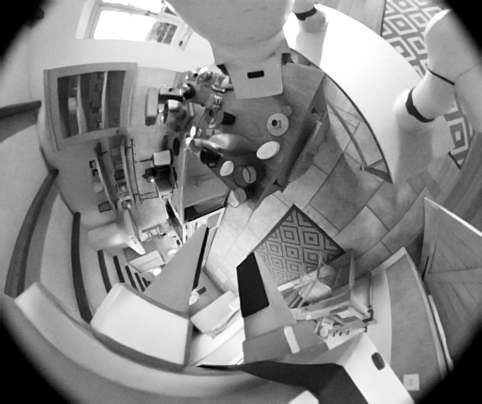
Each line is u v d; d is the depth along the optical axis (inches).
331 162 38.69
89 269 17.67
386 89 5.62
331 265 44.35
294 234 56.24
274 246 66.40
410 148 5.90
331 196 41.40
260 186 20.16
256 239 75.21
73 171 16.26
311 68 9.33
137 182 47.46
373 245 29.38
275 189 27.16
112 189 37.31
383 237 25.96
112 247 48.23
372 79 6.60
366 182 30.37
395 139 7.74
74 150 14.06
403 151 7.10
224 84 18.24
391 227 23.25
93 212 30.82
